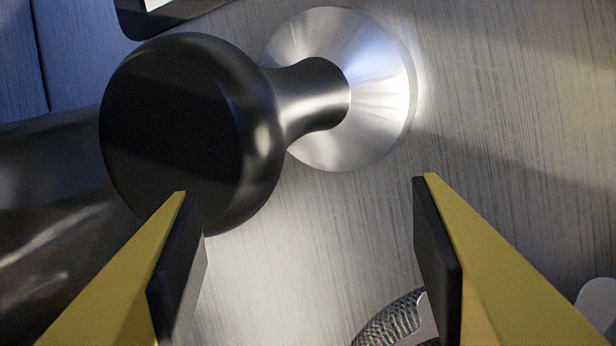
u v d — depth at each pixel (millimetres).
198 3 224
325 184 222
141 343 78
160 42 134
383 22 196
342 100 187
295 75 172
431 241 93
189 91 130
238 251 247
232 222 138
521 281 73
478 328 73
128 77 138
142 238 94
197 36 135
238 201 134
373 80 190
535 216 190
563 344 61
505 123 188
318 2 206
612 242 180
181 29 234
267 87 135
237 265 249
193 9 226
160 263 88
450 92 193
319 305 236
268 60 208
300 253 234
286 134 149
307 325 241
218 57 130
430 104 197
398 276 217
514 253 80
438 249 87
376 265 220
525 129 185
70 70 268
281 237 236
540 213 189
